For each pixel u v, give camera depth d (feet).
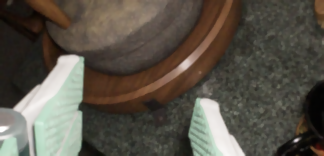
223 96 1.657
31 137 0.389
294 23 1.653
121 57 1.678
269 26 1.706
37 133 0.355
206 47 1.566
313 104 1.016
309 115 0.980
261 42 1.689
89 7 1.608
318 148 1.127
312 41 1.575
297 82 1.528
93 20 1.566
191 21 1.729
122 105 1.691
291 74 1.556
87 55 1.635
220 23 1.582
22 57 5.433
